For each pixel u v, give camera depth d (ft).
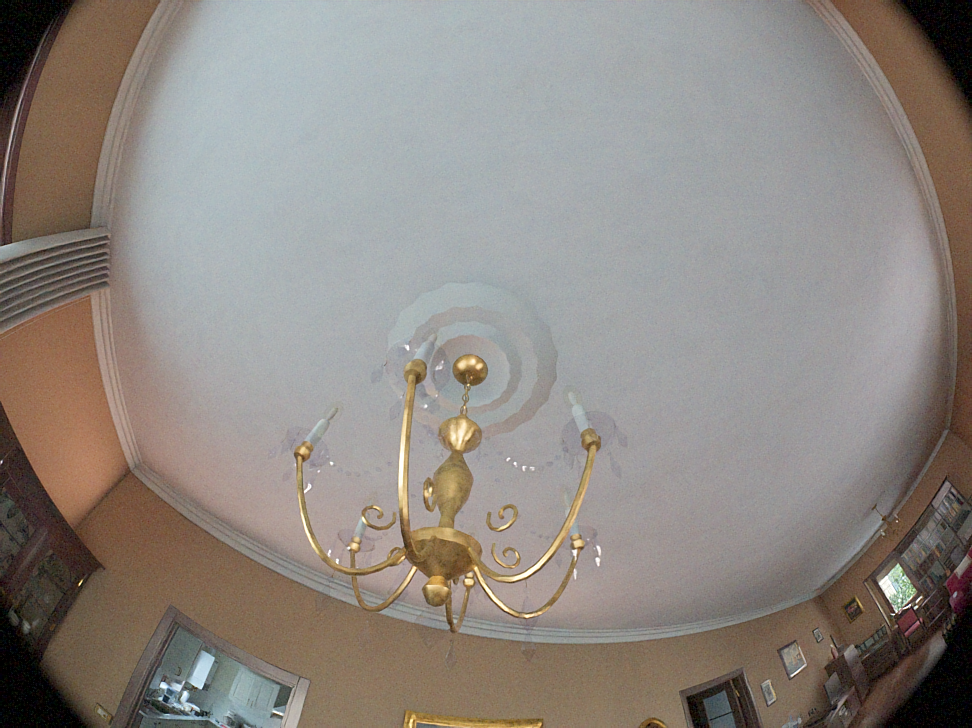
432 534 1.290
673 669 5.645
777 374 3.347
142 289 3.061
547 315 3.160
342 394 3.595
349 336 3.302
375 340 3.313
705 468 3.991
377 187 2.696
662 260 2.883
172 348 3.441
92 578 1.855
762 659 5.604
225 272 3.009
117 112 1.629
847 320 2.942
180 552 4.067
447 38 2.070
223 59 1.888
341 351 3.374
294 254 2.947
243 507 4.783
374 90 2.293
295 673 3.399
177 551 4.031
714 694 5.291
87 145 1.423
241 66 1.987
